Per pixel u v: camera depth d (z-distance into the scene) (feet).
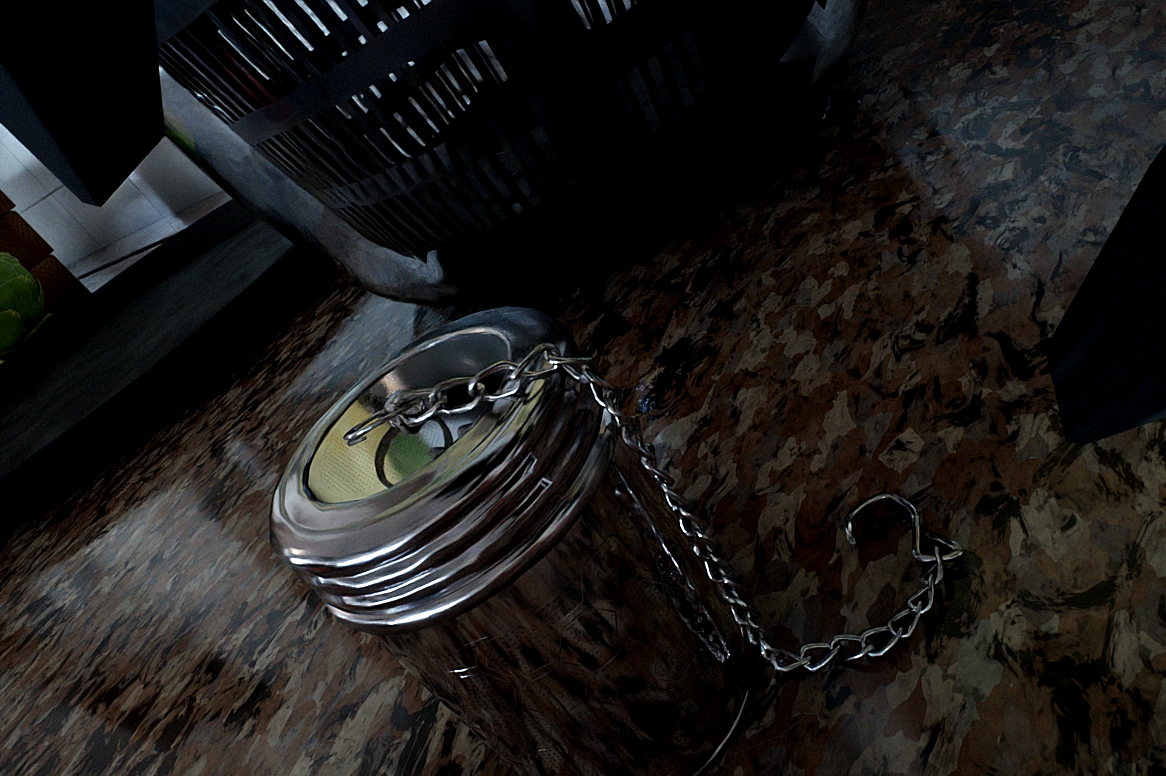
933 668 0.340
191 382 1.182
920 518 0.398
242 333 1.216
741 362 0.570
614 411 0.286
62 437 1.093
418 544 0.256
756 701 0.369
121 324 1.871
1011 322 0.467
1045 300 0.466
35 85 0.179
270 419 0.957
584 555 0.287
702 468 0.507
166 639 0.687
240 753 0.526
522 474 0.263
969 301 0.498
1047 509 0.368
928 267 0.544
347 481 0.291
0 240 2.531
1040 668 0.318
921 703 0.331
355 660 0.538
